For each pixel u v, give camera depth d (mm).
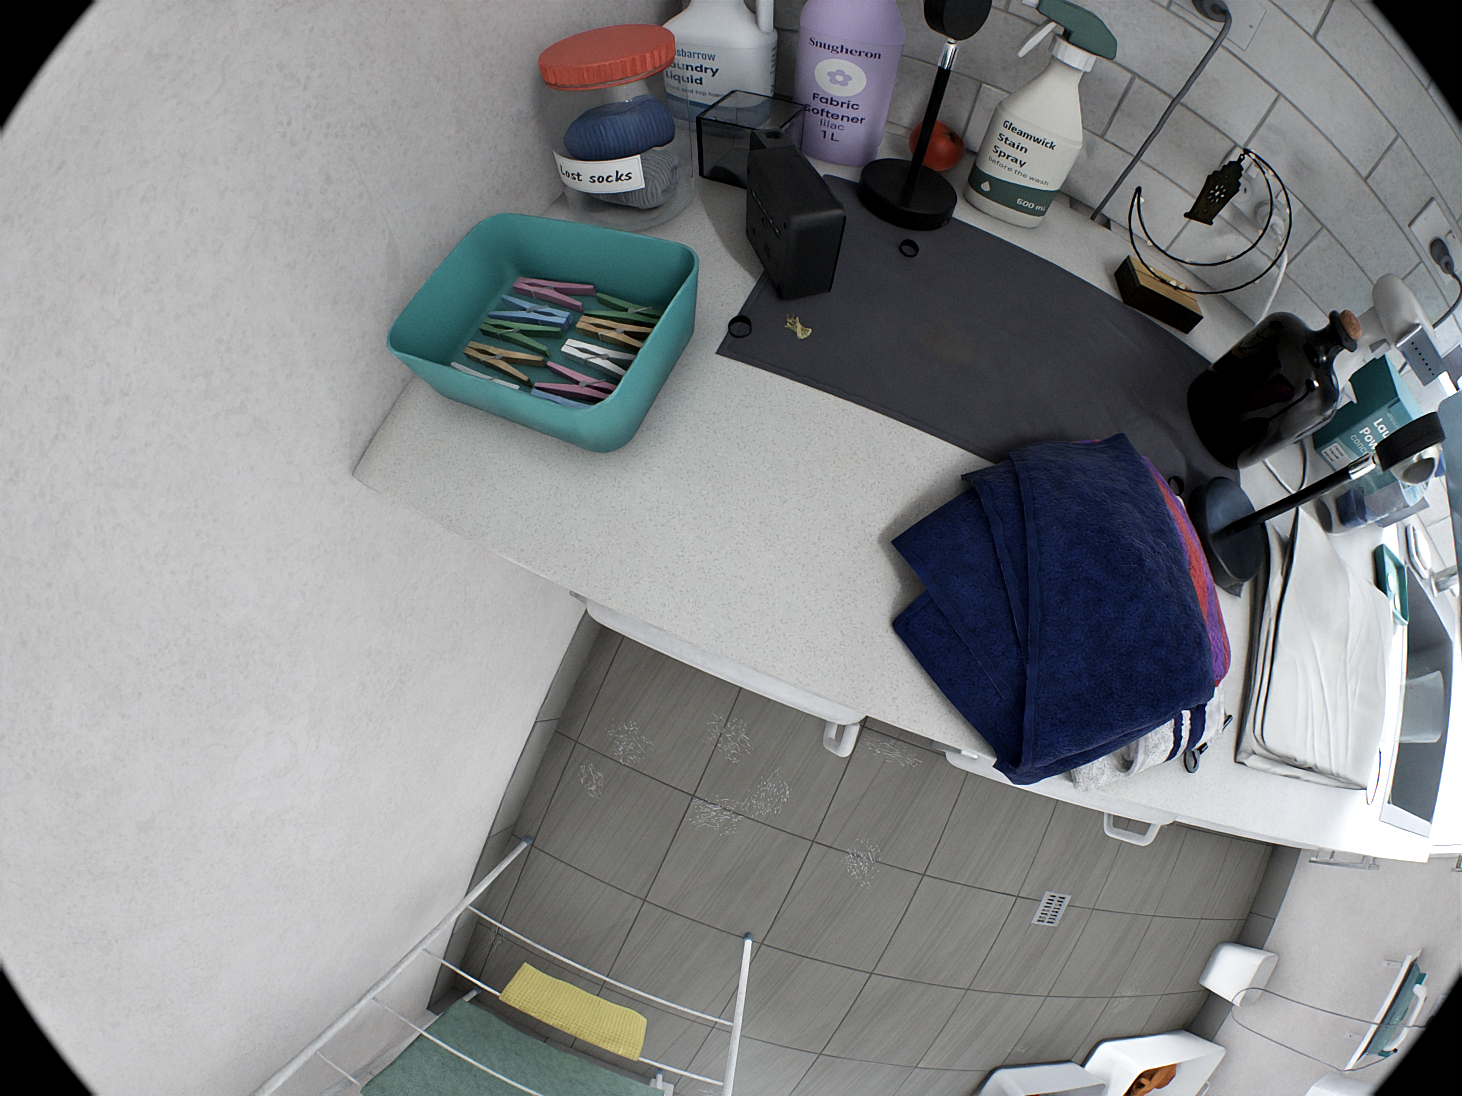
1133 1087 655
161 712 202
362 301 294
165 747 204
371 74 180
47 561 100
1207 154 286
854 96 362
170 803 204
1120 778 283
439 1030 484
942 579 301
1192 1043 651
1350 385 279
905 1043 912
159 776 196
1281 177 232
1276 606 303
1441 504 284
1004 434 362
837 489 349
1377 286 162
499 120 311
